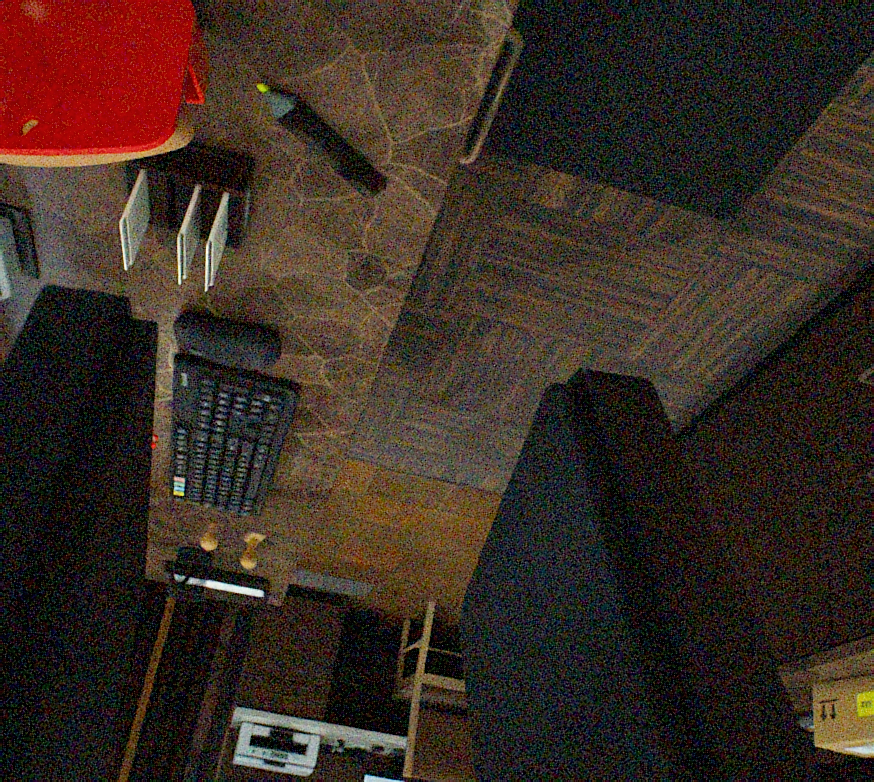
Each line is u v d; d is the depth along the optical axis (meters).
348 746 5.252
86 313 0.055
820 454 1.941
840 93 1.631
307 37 0.579
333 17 0.562
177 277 0.846
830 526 1.842
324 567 4.694
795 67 1.591
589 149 1.838
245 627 5.504
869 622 1.648
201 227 0.719
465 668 0.078
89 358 0.052
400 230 0.739
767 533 2.072
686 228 2.016
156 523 1.836
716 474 2.387
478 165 1.929
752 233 2.001
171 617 3.167
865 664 1.696
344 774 5.283
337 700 5.442
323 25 0.569
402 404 2.953
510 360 2.615
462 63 0.581
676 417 2.781
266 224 0.756
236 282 0.839
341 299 0.840
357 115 0.633
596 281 2.230
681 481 0.057
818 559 1.855
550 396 0.066
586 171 1.894
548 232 2.091
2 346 1.019
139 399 0.056
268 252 0.791
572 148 1.842
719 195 1.903
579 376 0.066
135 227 0.676
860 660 1.676
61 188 0.750
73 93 0.517
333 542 4.312
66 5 0.559
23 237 0.812
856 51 1.539
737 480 2.269
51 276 0.874
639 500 0.054
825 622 1.779
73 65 0.529
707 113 1.714
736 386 2.548
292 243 0.774
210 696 5.358
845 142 1.732
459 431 3.072
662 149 1.811
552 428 0.064
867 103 1.641
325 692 4.833
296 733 4.915
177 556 1.973
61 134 0.500
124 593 0.062
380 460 3.380
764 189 1.877
